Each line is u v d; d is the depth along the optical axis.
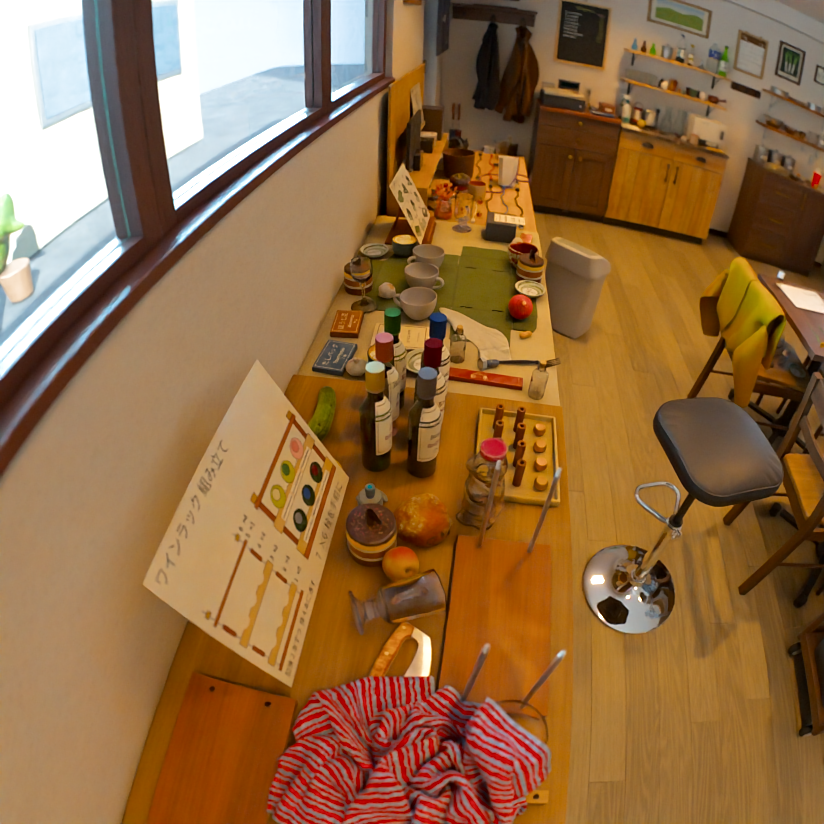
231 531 0.699
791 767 1.143
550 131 3.603
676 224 3.910
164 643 0.729
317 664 0.765
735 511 1.855
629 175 3.716
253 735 0.643
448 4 2.811
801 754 1.169
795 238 3.672
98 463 0.551
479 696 0.717
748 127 3.454
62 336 0.491
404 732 0.650
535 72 3.545
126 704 0.603
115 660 0.586
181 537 0.615
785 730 1.252
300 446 0.896
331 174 1.328
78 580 0.514
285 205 1.043
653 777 1.221
